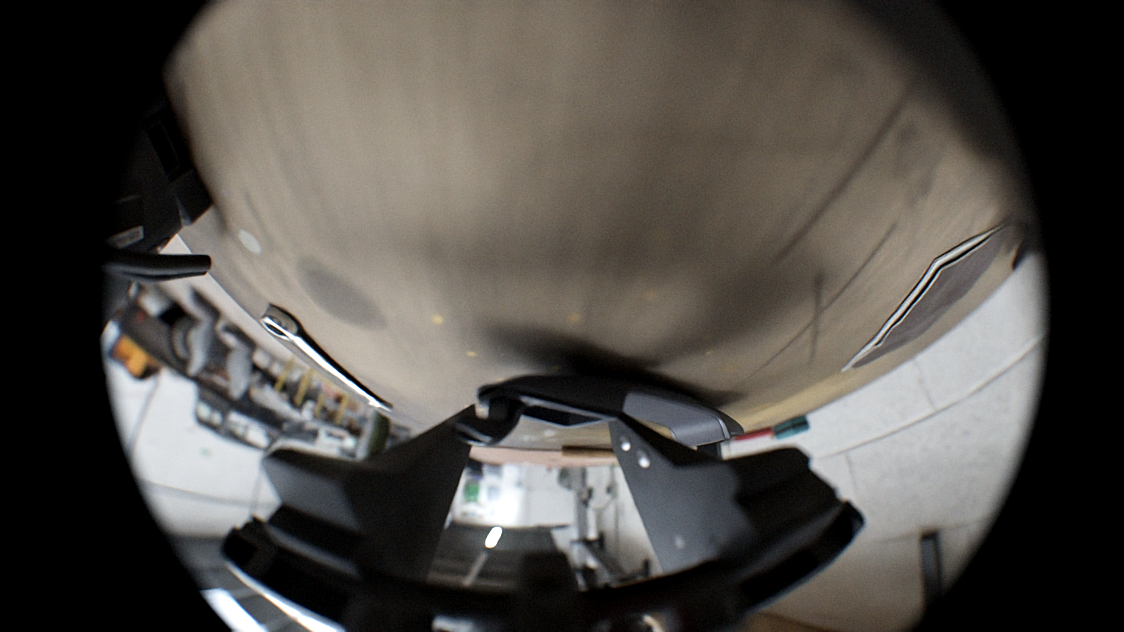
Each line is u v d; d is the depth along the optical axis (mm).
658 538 63
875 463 234
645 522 72
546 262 65
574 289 73
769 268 66
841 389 249
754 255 62
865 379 236
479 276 68
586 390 93
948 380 146
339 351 112
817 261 63
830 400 310
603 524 1578
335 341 102
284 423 3482
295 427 3796
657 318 86
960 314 110
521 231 57
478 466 4454
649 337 96
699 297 77
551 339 95
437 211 51
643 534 999
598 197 51
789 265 65
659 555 60
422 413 213
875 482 219
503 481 5282
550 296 76
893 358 179
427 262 63
